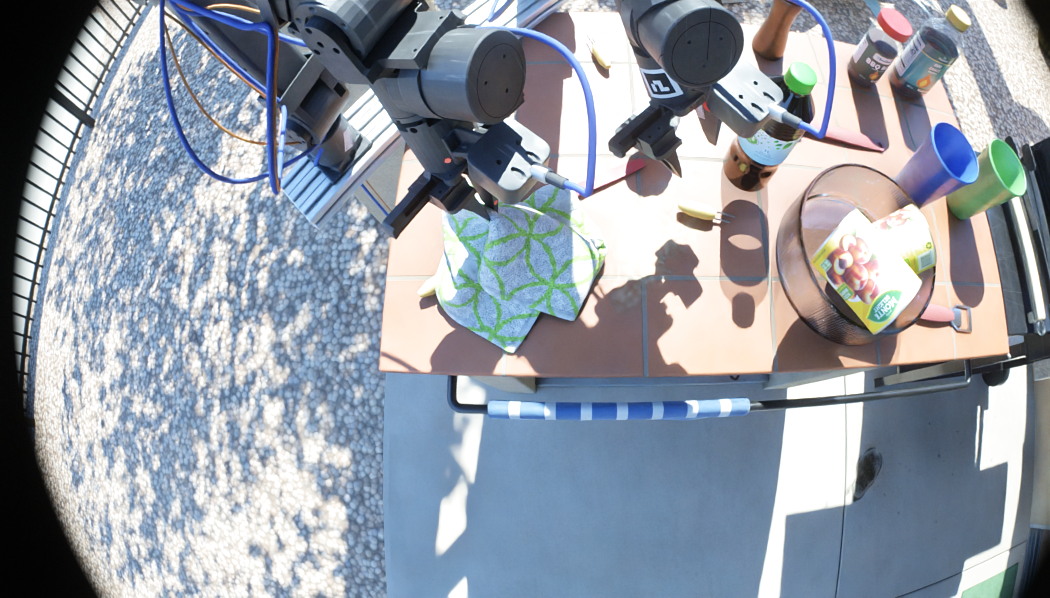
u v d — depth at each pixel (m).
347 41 0.246
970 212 0.516
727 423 1.362
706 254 0.547
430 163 0.368
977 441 1.284
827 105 0.279
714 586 1.242
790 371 0.513
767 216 0.556
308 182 0.555
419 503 1.332
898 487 1.275
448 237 0.523
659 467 1.340
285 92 0.386
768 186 0.566
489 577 1.273
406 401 1.406
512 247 0.483
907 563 1.201
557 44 0.274
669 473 1.335
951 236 0.544
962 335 0.509
